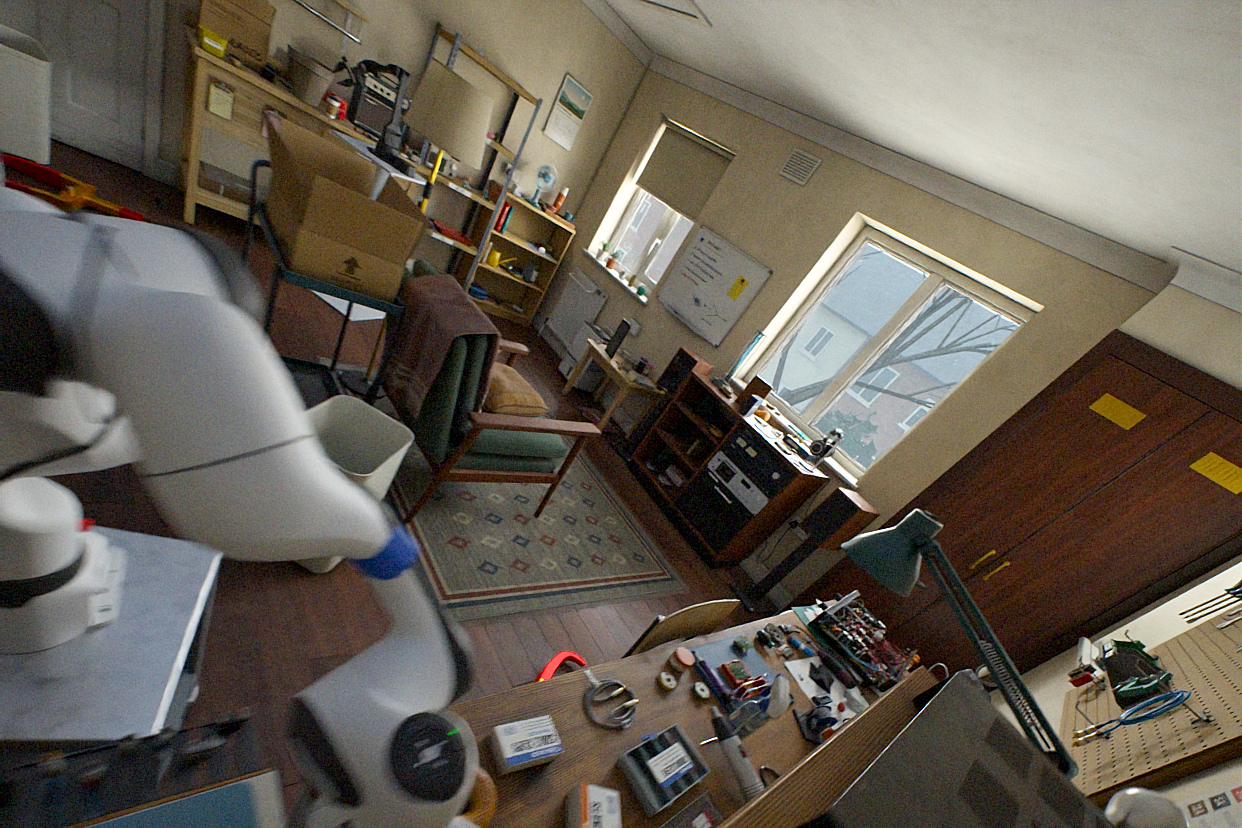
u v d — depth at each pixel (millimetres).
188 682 1117
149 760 564
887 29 1898
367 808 419
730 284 3654
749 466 3074
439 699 489
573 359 4622
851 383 3266
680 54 3683
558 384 4407
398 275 1711
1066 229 2357
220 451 326
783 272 3382
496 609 2043
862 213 3030
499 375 2319
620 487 3518
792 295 3341
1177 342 2027
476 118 1988
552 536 2633
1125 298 2253
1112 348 2141
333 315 3180
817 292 3392
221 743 586
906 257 3023
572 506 2969
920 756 384
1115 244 2222
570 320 4781
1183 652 1195
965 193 2650
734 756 980
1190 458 1988
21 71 2445
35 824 486
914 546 923
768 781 1049
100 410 542
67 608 691
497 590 2127
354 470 1872
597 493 3258
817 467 3112
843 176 3107
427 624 491
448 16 3396
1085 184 1981
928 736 414
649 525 3321
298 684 1436
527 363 4389
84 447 547
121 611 780
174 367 308
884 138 2767
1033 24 1453
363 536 422
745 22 2579
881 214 2956
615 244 4758
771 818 348
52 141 2953
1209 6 1110
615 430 4256
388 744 388
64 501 626
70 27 2713
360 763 401
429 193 2211
